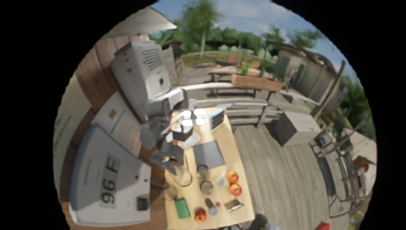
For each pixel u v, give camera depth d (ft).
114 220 0.318
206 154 2.130
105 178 0.369
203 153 2.142
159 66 0.933
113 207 0.364
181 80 11.276
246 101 4.264
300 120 4.362
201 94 8.556
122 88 0.620
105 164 0.390
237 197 1.704
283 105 4.492
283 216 3.540
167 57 6.344
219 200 1.685
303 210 3.474
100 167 0.337
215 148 2.202
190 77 11.758
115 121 0.656
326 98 2.821
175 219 1.482
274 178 4.589
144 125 0.652
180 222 1.460
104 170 0.372
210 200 1.685
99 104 0.372
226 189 1.784
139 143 1.153
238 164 2.030
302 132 4.087
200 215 1.373
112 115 0.593
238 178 1.710
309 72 7.542
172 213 1.536
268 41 8.936
